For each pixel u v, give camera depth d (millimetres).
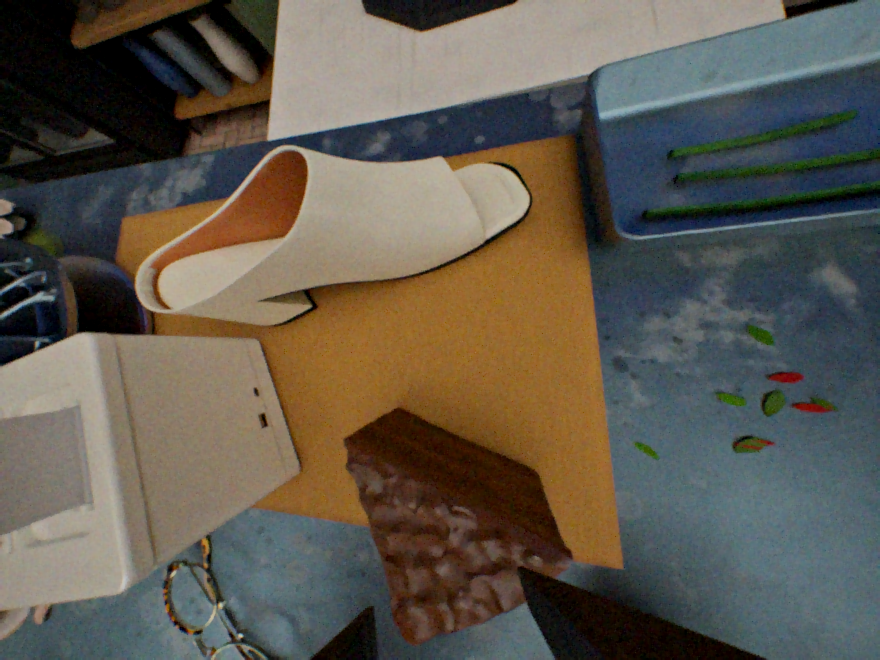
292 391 198
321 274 147
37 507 97
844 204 133
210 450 142
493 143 187
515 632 144
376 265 151
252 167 241
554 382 156
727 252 145
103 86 1301
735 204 138
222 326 223
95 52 1271
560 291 162
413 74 231
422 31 235
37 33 1113
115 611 210
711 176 144
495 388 164
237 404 168
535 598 56
